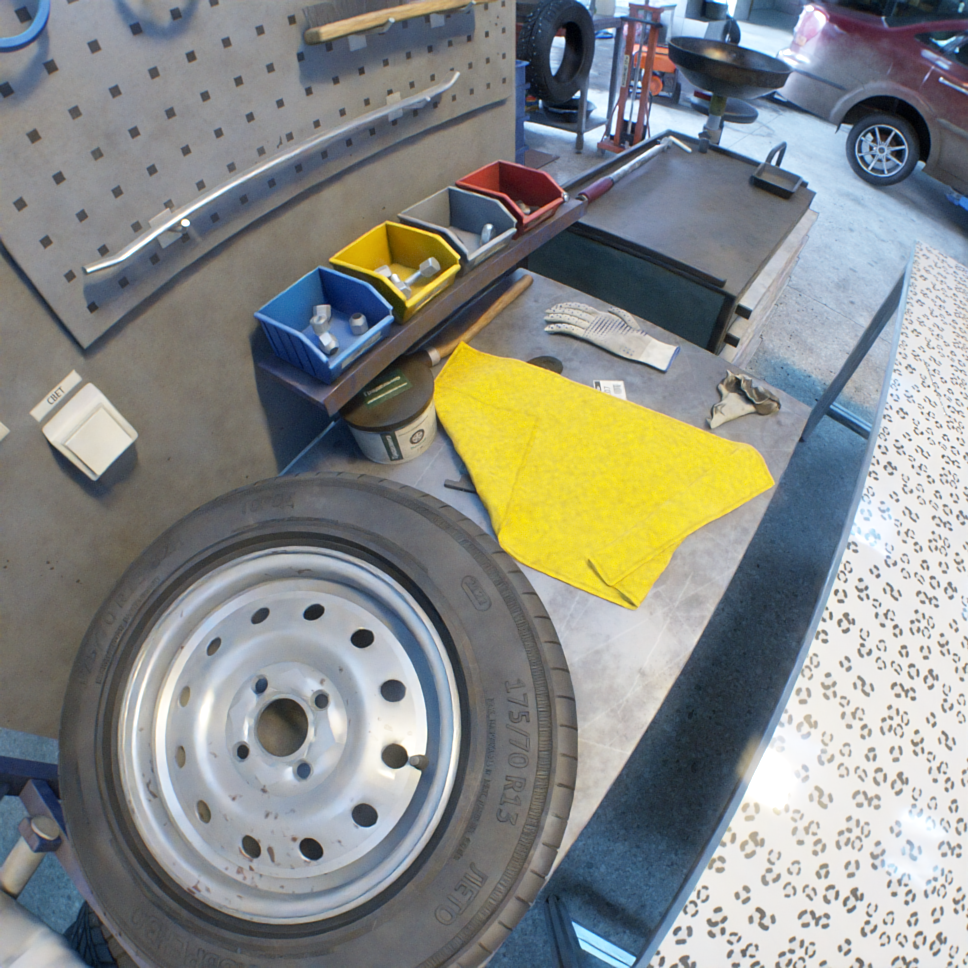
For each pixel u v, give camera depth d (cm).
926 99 219.8
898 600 57.6
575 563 66.7
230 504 50.3
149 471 50.8
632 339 82.8
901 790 47.9
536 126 302.2
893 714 51.6
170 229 34.5
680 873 119.5
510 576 48.7
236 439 60.7
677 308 90.2
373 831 41.7
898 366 76.5
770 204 97.8
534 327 86.0
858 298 223.9
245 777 42.7
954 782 47.9
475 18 44.7
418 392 66.5
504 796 39.4
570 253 93.6
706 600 65.4
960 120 216.2
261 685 59.4
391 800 42.8
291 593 51.1
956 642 55.3
